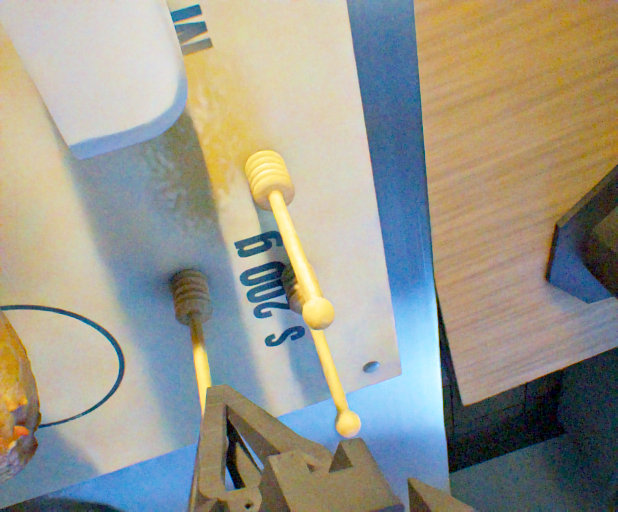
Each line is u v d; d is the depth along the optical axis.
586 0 0.487
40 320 0.341
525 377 0.838
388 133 0.332
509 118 0.544
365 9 0.284
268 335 0.396
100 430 0.417
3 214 0.293
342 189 0.334
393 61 0.305
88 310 0.345
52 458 0.423
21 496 0.443
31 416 0.259
